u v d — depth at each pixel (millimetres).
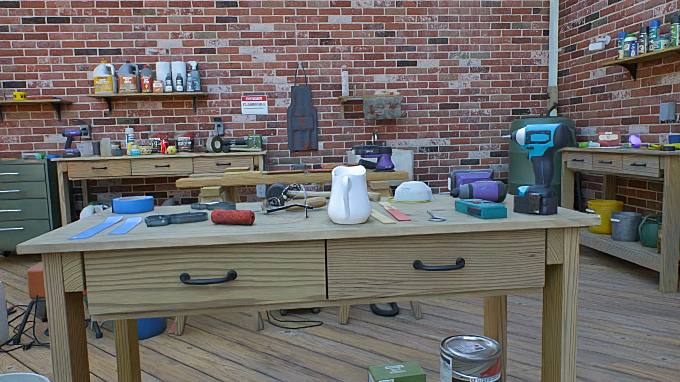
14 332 2651
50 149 4589
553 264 1159
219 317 2801
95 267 1009
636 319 2599
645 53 3435
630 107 3904
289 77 4746
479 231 1058
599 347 2279
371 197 1444
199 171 4131
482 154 5029
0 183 4030
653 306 2781
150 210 1371
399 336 2466
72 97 4559
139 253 1016
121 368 1398
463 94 4944
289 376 2086
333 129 4843
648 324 2529
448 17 4848
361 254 1066
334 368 2146
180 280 1030
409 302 2962
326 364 2186
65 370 1025
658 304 2810
